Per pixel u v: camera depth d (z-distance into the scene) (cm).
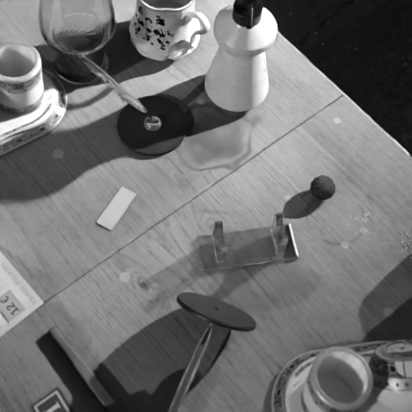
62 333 89.3
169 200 98.1
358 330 91.4
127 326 90.1
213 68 101.8
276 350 89.7
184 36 105.4
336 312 92.2
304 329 91.0
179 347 89.2
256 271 94.1
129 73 107.3
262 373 88.3
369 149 103.4
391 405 82.2
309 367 87.2
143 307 91.2
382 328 91.7
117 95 105.4
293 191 99.7
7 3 112.0
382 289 94.0
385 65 211.3
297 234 96.8
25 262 93.2
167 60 108.7
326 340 90.6
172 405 83.8
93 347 88.7
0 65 99.5
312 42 213.9
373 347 89.6
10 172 98.9
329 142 103.6
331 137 104.0
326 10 219.7
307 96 107.0
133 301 91.5
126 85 106.3
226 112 105.0
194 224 96.7
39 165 99.6
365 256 95.9
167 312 91.1
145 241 95.2
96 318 90.3
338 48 213.3
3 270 92.4
